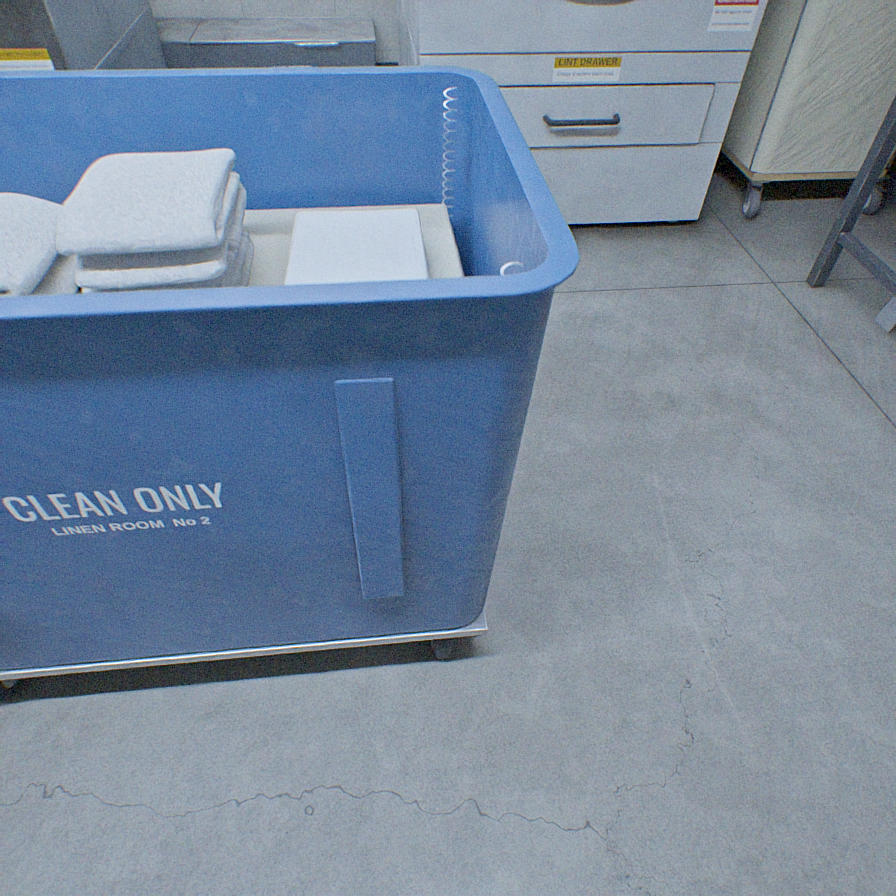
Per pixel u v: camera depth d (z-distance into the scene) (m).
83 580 0.814
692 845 0.960
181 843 0.949
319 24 2.800
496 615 1.218
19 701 1.088
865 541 1.355
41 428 0.615
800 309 1.952
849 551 1.336
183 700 1.095
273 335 0.563
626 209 2.206
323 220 0.882
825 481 1.470
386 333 0.575
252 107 0.944
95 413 0.608
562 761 1.039
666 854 0.952
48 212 0.821
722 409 1.632
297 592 0.894
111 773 1.013
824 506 1.419
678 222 2.324
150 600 0.868
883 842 0.968
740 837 0.969
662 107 1.959
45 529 0.730
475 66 1.835
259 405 0.624
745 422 1.601
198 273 0.712
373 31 2.740
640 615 1.224
